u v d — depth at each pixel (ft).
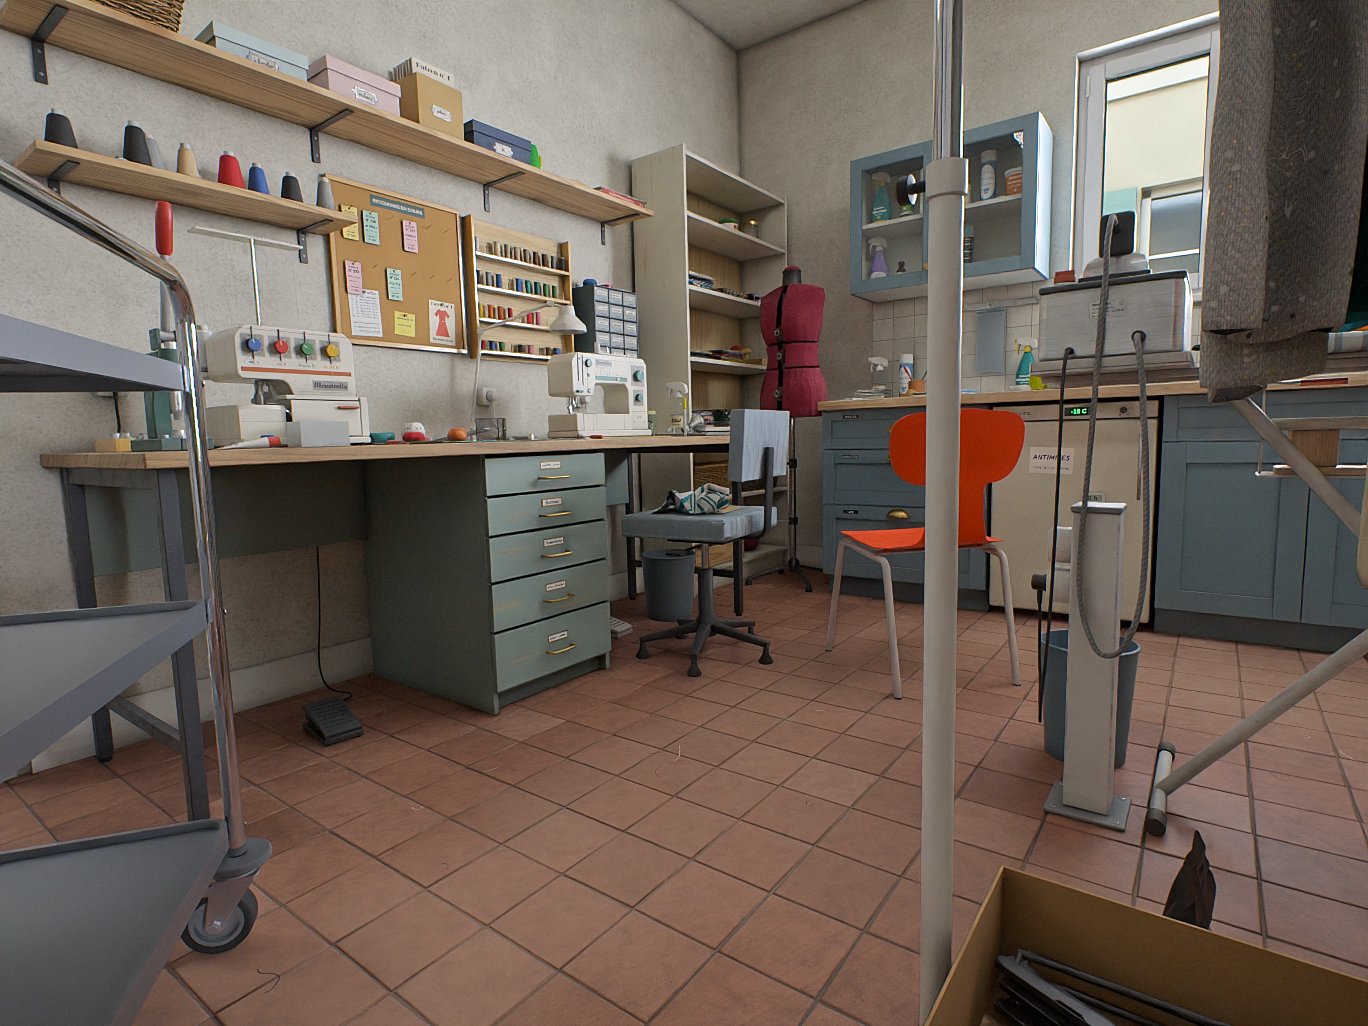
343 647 7.587
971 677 7.217
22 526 5.520
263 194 6.191
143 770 5.609
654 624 9.553
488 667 6.485
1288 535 7.637
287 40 6.907
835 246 12.432
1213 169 1.130
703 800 4.928
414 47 7.978
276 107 6.645
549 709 6.649
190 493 6.173
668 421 10.928
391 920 3.772
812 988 3.237
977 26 10.755
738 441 7.084
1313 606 7.574
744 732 6.026
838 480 10.688
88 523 5.621
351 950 3.557
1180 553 8.225
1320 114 1.135
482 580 6.409
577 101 9.998
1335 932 3.506
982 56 10.756
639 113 11.055
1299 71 1.158
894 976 3.295
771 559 13.081
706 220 10.827
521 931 3.663
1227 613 8.021
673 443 8.238
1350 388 7.233
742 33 12.551
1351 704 6.291
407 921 3.761
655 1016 3.114
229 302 6.603
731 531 7.294
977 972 2.383
